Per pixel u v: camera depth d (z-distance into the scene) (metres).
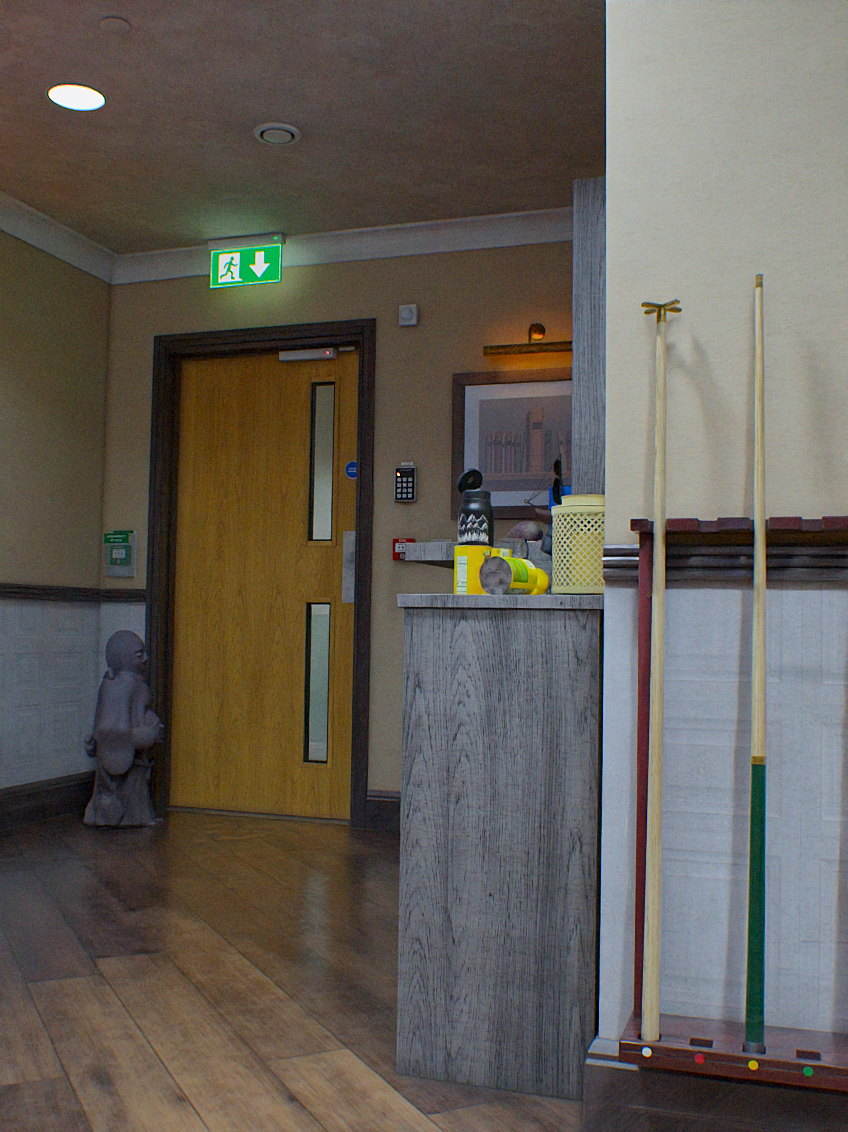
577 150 3.878
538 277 4.542
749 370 1.835
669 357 1.878
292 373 4.989
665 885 1.835
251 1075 2.068
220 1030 2.297
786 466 1.808
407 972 2.095
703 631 1.837
